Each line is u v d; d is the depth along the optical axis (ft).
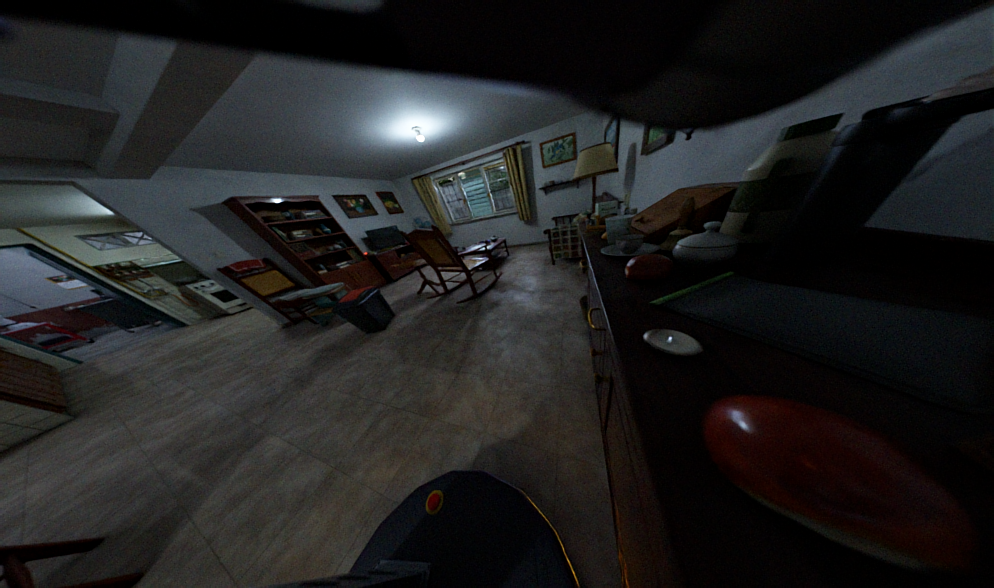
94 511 2.765
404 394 3.609
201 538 2.252
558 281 6.940
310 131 5.607
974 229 0.815
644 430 0.516
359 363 4.765
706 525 0.362
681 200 1.895
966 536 0.249
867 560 0.304
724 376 0.603
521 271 8.734
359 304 5.343
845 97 1.163
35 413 4.631
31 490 3.282
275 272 7.813
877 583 0.287
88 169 4.872
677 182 3.014
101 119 3.492
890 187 0.792
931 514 0.258
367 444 2.883
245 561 2.009
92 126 3.598
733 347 0.689
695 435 0.485
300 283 8.505
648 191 4.136
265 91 3.926
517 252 12.254
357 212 10.924
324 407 3.698
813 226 0.952
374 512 2.165
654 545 0.665
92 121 3.493
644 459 0.472
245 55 2.756
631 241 1.613
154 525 2.463
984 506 0.326
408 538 1.478
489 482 1.688
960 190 0.839
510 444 2.517
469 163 11.185
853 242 1.088
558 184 10.208
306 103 4.488
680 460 0.449
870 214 0.860
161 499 2.737
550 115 8.040
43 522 2.763
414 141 7.760
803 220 0.971
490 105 6.272
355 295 5.711
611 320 0.955
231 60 2.784
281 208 8.038
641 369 0.681
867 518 0.269
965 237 0.835
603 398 1.959
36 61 2.660
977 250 0.756
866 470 0.294
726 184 1.681
